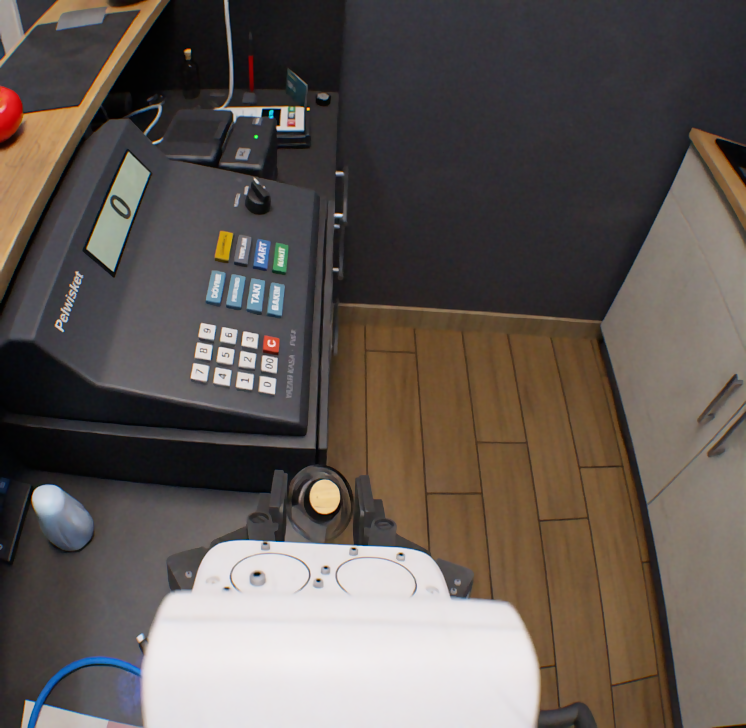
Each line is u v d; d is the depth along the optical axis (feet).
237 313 1.936
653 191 4.463
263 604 0.262
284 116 3.311
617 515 4.819
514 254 5.113
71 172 1.978
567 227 4.842
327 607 0.263
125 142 2.044
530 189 4.538
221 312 1.917
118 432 1.769
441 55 3.653
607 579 4.456
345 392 5.350
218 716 0.223
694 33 3.273
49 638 1.648
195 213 2.137
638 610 4.286
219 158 2.645
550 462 5.098
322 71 3.623
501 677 0.238
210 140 2.618
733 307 3.431
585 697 3.849
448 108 3.985
